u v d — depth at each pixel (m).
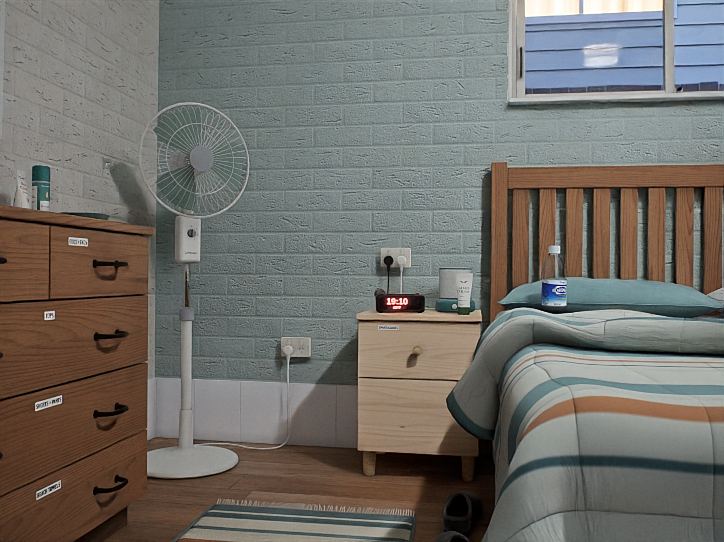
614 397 0.615
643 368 0.854
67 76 2.181
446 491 2.131
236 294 2.748
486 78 2.583
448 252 2.601
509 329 1.103
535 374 0.822
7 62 1.897
